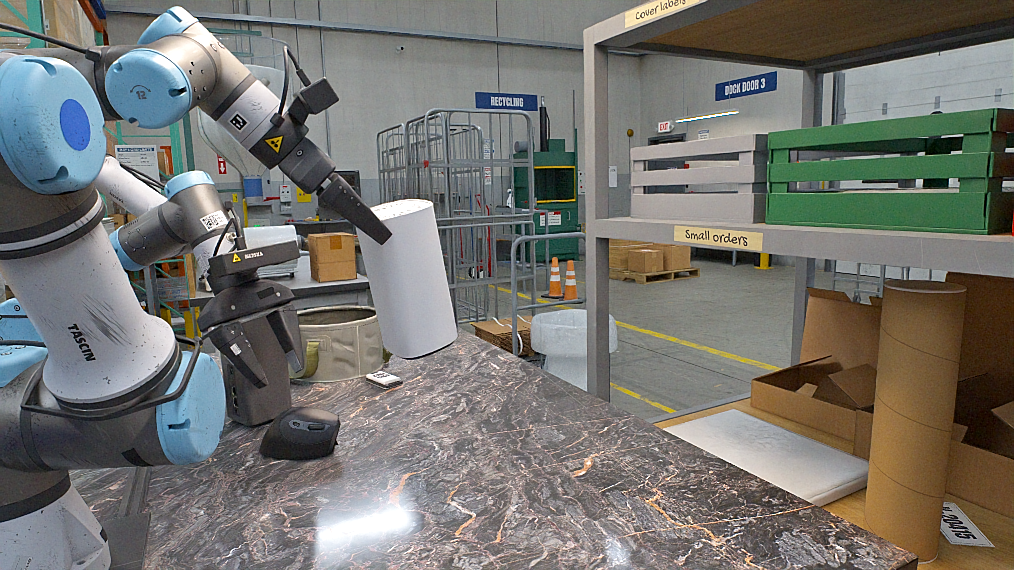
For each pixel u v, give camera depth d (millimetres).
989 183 553
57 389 404
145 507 669
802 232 672
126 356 411
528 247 9932
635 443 804
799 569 526
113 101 478
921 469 674
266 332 899
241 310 771
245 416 892
